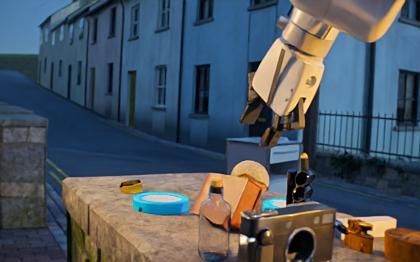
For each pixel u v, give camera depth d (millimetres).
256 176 881
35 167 3665
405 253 528
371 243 581
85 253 942
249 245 469
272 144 736
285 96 683
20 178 3607
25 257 2959
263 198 930
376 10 526
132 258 616
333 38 650
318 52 651
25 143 3611
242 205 656
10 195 3566
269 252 468
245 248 473
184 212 780
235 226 651
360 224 596
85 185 972
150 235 633
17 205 3601
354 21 539
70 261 1069
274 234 480
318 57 685
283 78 683
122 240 653
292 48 669
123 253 650
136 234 634
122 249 654
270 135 729
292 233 494
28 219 3659
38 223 3704
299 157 3457
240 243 481
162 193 840
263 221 470
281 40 681
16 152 3575
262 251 463
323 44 645
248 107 764
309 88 676
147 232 647
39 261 2911
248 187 663
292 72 669
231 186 682
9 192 3562
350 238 609
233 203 658
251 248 468
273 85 698
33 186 3664
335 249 603
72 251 1050
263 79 722
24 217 3644
